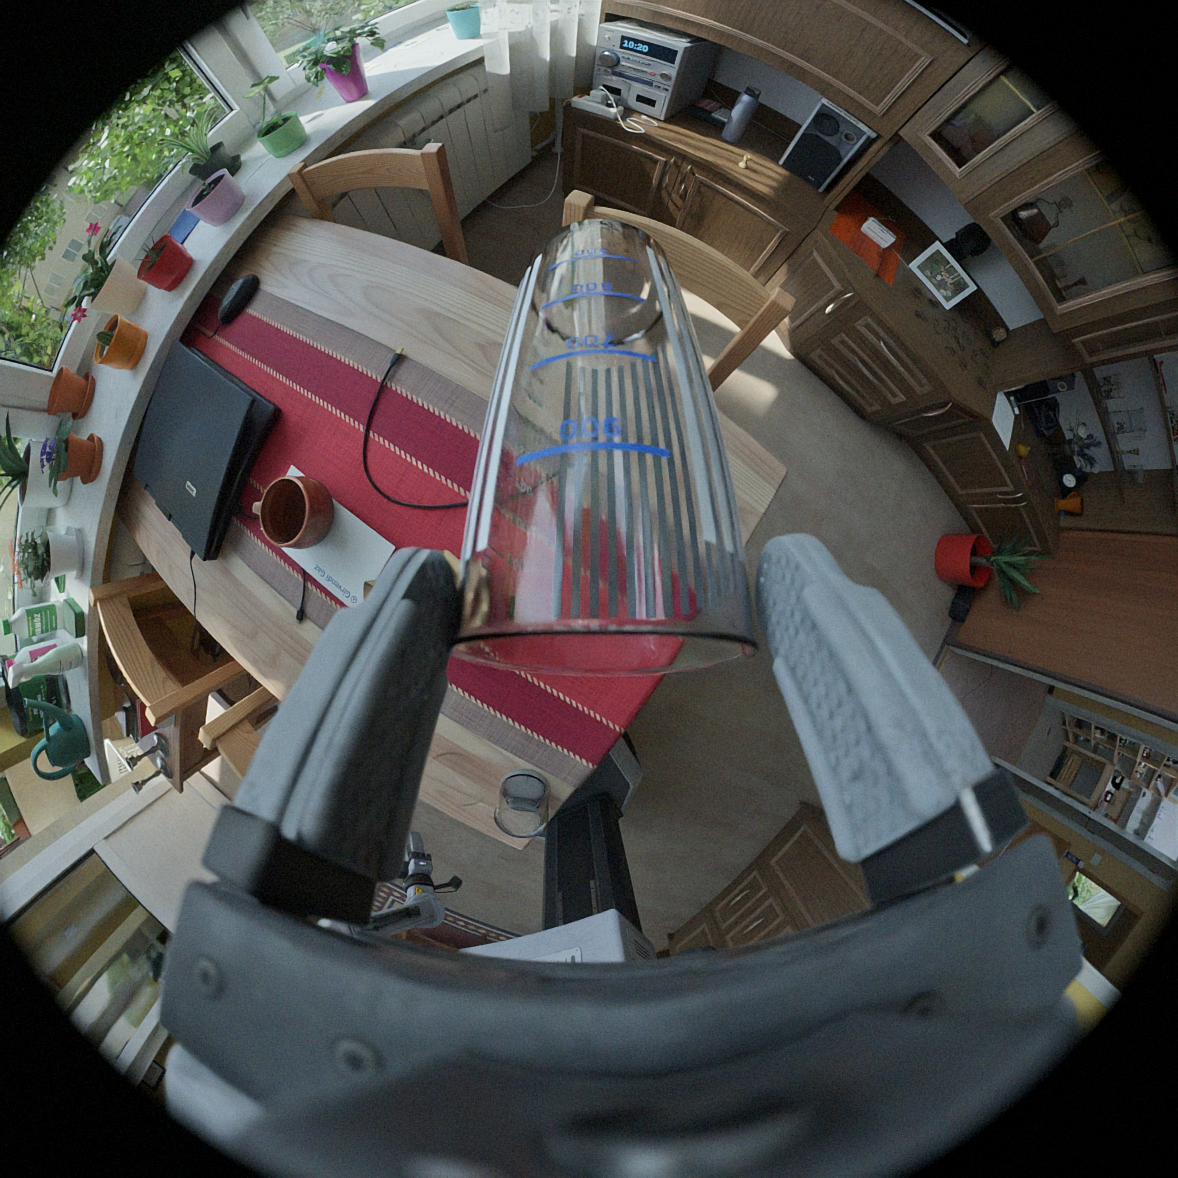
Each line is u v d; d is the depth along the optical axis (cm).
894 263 66.7
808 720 6.7
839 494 126.0
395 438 44.1
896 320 69.4
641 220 33.5
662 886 142.8
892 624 5.5
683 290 113.2
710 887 145.3
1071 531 78.0
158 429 34.6
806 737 6.5
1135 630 36.9
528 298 12.2
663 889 143.2
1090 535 66.6
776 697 133.7
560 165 101.4
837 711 5.9
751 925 111.3
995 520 107.8
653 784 134.5
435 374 43.4
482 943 134.9
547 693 49.4
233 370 39.9
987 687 147.7
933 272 62.2
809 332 97.3
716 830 140.1
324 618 46.1
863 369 92.1
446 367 43.5
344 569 45.0
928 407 86.3
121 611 38.6
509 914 140.2
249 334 39.3
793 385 120.0
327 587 45.1
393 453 44.4
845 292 73.6
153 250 19.7
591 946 41.1
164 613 70.7
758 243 83.6
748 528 48.6
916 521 130.1
